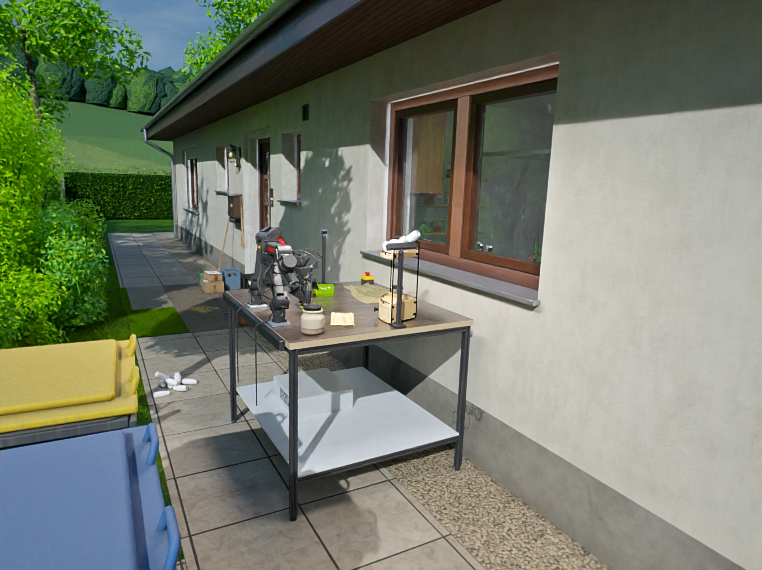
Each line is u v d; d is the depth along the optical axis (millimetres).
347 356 4440
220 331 5366
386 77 3571
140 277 8048
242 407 3606
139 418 3373
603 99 2078
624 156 2012
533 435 2540
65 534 765
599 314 2159
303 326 2354
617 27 2004
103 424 1225
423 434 2821
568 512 2374
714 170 1724
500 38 2571
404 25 2997
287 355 4699
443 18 2848
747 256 1652
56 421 1181
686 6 1771
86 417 1208
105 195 17727
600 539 2225
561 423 2378
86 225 5746
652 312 1950
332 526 2395
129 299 6600
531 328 2507
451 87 3180
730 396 1724
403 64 3370
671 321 1887
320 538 2313
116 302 6413
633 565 2090
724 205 1703
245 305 2813
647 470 2009
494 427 2795
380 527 2398
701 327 1793
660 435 1952
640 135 1948
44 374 1365
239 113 7123
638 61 1937
